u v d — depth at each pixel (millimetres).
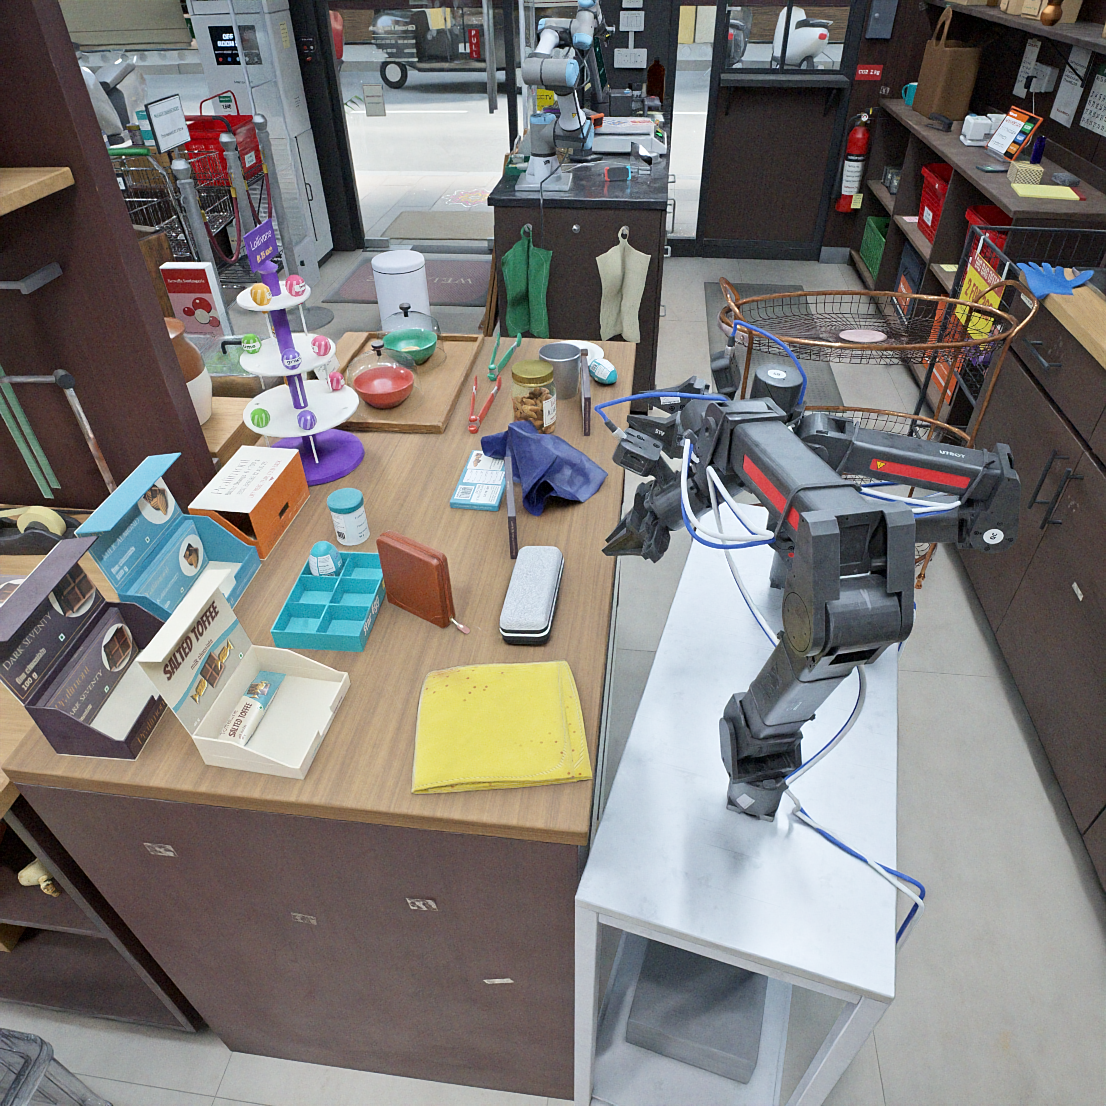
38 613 842
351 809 815
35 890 1211
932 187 3408
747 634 1101
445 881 891
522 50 3444
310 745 850
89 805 884
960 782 1856
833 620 590
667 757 941
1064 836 1739
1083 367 1750
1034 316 1992
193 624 833
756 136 4354
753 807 859
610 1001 1350
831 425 1019
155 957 1166
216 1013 1297
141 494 938
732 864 832
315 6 4181
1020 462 2024
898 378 3500
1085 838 1622
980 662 2156
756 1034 1214
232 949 1105
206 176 3850
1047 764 1890
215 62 4058
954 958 1538
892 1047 1416
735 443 746
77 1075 1396
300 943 1059
